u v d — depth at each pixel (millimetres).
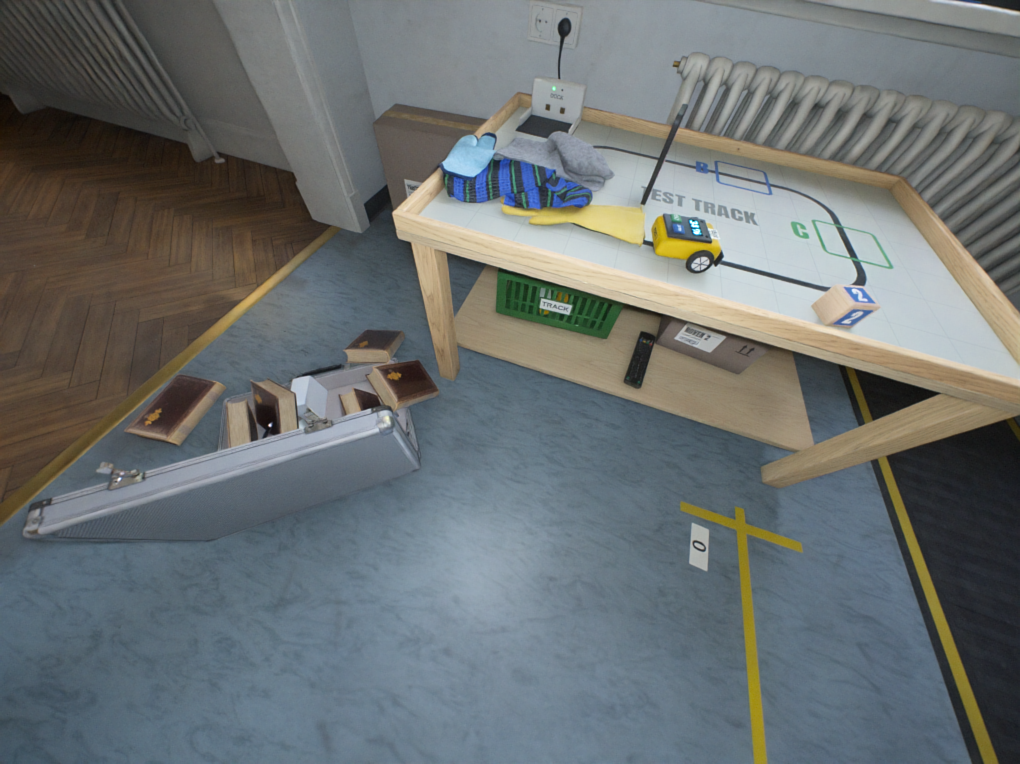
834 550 824
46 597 646
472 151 695
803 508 879
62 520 400
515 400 990
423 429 912
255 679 607
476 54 1034
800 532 842
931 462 987
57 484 759
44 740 545
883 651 714
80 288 1090
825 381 1141
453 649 654
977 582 806
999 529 887
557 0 887
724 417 862
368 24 1060
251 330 1053
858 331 527
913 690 680
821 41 803
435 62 1084
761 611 737
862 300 493
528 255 532
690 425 994
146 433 802
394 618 674
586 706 624
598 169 698
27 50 1383
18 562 673
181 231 1295
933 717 659
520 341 949
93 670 595
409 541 755
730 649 693
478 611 692
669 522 828
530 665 651
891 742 633
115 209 1336
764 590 761
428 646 654
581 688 638
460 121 1112
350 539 747
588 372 907
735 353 895
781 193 787
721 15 820
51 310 1031
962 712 664
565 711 618
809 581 780
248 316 1084
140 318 1042
